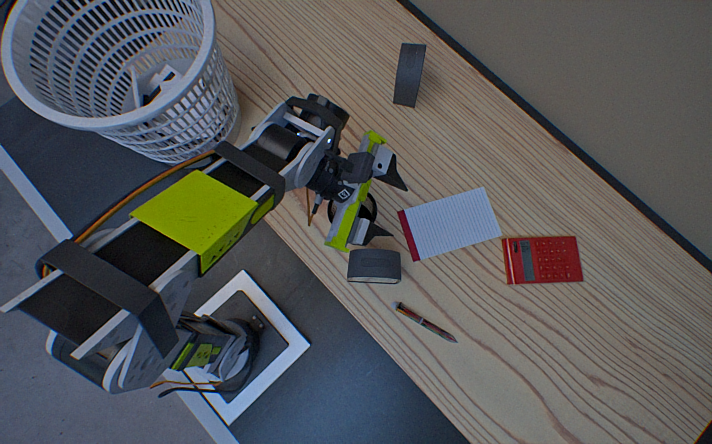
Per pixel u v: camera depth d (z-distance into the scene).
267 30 0.823
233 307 0.655
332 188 0.484
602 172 0.755
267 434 0.640
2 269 1.394
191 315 0.452
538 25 0.639
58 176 0.742
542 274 0.689
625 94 0.608
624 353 0.674
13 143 0.757
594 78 0.630
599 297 0.697
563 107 0.725
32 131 0.764
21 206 1.450
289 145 0.392
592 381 0.663
